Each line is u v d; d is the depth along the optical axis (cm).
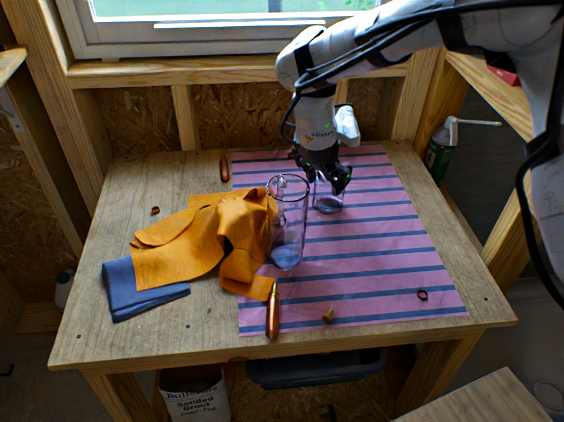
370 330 73.2
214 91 116.8
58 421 142.0
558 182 33.5
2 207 136.4
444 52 98.2
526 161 35.3
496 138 120.1
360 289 79.4
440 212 95.9
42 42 89.5
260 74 100.1
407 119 113.9
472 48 38.6
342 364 137.0
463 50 39.4
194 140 111.0
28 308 170.3
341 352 140.1
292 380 118.2
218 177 104.2
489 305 77.4
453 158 123.5
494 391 65.2
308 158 77.7
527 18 33.0
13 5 84.0
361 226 92.0
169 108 118.8
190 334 72.1
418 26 37.8
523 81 40.7
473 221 144.4
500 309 76.8
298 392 130.7
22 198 134.8
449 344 90.2
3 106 97.9
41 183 114.7
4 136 118.9
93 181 116.3
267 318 72.3
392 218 94.0
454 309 76.4
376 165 108.6
